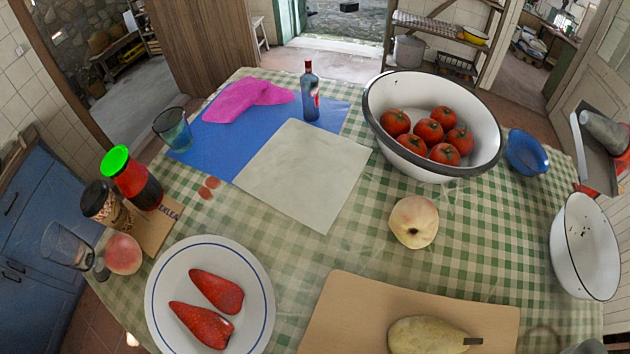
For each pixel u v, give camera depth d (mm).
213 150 495
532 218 349
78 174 1023
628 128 170
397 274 323
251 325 274
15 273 369
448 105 508
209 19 1204
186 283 313
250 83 598
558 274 228
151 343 242
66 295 672
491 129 398
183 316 270
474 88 1728
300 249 358
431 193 408
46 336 449
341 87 622
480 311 250
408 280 315
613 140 198
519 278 282
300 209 400
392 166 451
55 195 660
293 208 401
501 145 347
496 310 244
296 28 2605
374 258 343
